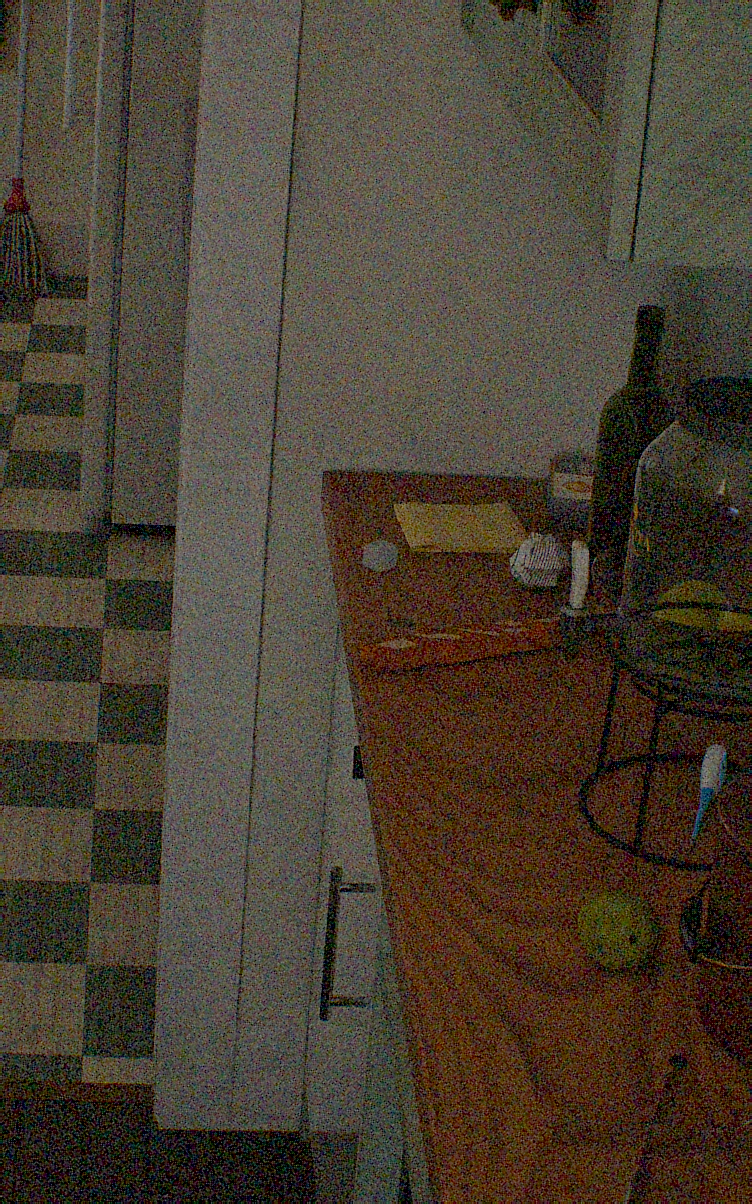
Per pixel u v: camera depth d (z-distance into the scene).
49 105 6.350
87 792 3.882
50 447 5.311
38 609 4.518
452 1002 1.742
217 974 2.978
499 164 2.618
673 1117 1.628
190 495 2.723
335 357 2.691
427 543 2.522
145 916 3.547
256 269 2.624
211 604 2.778
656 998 1.766
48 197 6.451
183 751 2.851
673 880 1.930
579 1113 1.625
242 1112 3.069
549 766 2.098
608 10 2.292
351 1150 2.413
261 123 2.560
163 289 4.653
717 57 1.640
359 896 2.430
